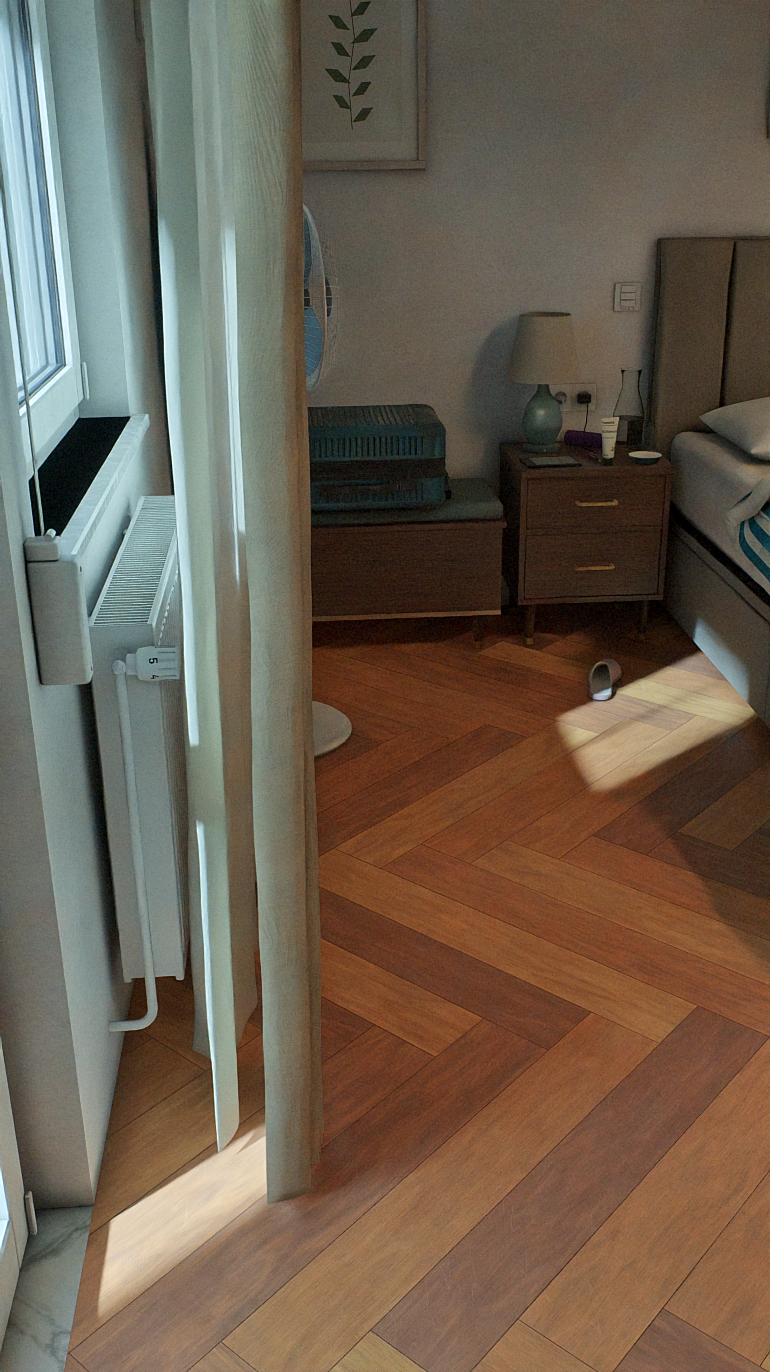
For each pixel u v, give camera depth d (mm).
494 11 3559
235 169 1309
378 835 2787
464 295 3840
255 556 1452
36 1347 1588
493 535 3680
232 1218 1779
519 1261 1703
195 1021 2067
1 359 1437
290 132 1308
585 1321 1614
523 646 3862
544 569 3755
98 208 2409
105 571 2152
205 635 1734
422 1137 1922
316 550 3655
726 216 3814
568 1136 1921
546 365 3685
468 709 3422
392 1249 1725
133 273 2716
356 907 2518
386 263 3788
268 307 1362
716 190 3784
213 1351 1580
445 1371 1550
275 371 1386
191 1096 2013
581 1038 2135
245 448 1408
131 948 1999
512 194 3743
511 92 3640
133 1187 1835
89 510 1862
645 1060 2081
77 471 2101
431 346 3888
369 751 3185
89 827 1893
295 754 1550
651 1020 2177
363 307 3830
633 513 3712
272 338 1374
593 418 4011
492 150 3694
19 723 1522
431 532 3662
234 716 2024
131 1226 1767
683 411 3934
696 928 2436
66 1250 1729
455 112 3648
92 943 1879
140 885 1904
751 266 3791
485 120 3662
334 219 3730
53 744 1647
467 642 3899
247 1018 2153
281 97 1294
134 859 1888
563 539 3725
